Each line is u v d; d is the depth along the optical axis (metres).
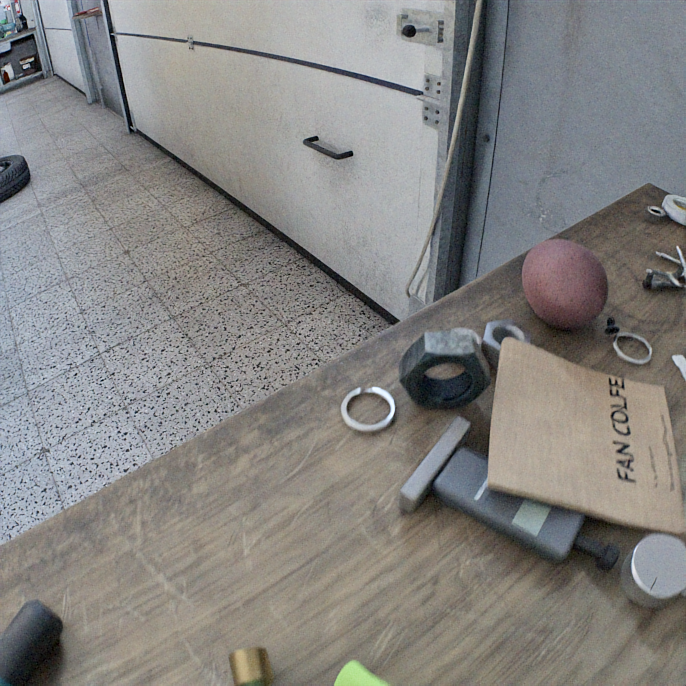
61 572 0.216
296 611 0.209
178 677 0.183
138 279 1.945
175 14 1.914
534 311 0.336
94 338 1.691
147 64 2.503
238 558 0.228
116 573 0.219
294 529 0.240
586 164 0.892
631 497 0.234
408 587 0.216
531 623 0.199
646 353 0.321
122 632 0.197
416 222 1.328
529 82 0.899
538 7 0.784
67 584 0.212
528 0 0.791
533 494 0.225
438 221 1.193
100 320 1.764
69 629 0.195
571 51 0.785
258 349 1.629
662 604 0.190
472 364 0.264
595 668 0.179
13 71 5.891
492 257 1.239
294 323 1.717
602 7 0.684
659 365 0.312
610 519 0.223
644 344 0.325
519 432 0.260
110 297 1.865
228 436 0.282
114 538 0.233
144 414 1.437
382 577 0.220
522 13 0.819
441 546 0.231
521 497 0.233
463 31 0.875
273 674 0.187
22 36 5.438
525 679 0.180
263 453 0.273
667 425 0.270
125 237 2.202
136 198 2.504
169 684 0.180
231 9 1.534
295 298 1.816
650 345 0.327
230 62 1.725
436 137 1.113
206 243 2.117
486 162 1.100
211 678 0.184
